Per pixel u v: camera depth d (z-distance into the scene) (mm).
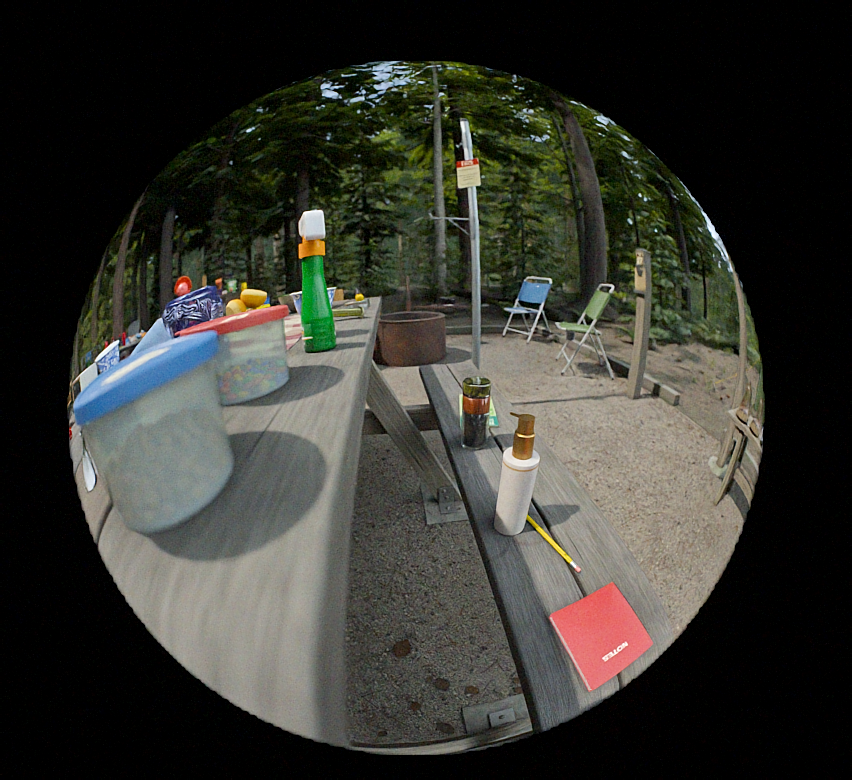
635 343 1896
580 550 410
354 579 848
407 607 751
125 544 70
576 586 346
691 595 455
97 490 94
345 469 152
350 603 760
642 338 1807
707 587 404
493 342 3844
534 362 2969
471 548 957
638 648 186
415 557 935
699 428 1479
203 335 131
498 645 601
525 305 5690
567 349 3513
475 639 631
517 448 417
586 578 355
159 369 78
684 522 812
